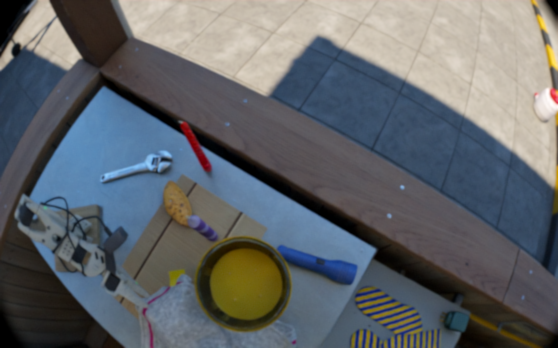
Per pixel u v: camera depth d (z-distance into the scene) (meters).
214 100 0.729
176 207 0.607
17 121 1.886
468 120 1.898
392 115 1.886
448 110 1.919
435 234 0.621
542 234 1.601
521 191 1.717
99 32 0.694
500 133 1.876
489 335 1.033
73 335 1.215
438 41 2.167
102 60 0.772
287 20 2.174
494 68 2.114
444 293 0.823
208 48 2.065
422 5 2.345
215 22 2.168
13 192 0.634
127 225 0.638
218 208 0.656
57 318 1.035
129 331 0.554
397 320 0.643
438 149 1.810
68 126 0.781
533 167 1.788
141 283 0.593
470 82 2.027
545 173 1.774
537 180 1.751
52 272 0.940
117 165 0.689
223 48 2.063
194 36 2.114
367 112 1.888
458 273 0.589
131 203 0.657
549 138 1.895
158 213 0.649
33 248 0.791
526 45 2.331
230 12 2.211
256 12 2.208
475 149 1.819
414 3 2.345
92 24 0.649
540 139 1.883
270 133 0.698
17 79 2.083
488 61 2.138
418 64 2.054
